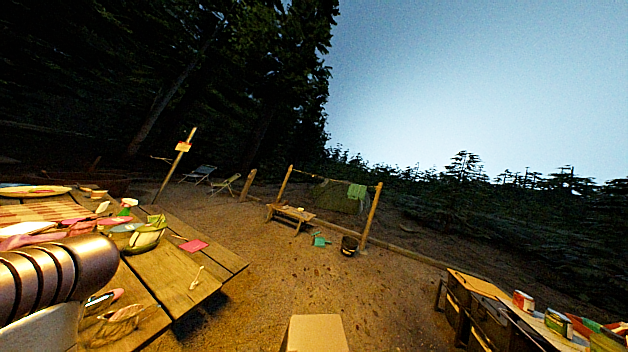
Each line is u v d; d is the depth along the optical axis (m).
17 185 0.940
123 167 3.761
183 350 0.677
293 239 1.944
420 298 1.327
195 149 5.155
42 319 0.093
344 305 1.092
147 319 0.392
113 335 0.335
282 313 0.940
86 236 0.128
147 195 2.424
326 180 2.506
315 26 7.992
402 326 1.019
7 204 0.750
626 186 2.007
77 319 0.108
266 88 8.055
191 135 1.947
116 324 0.339
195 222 1.866
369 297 1.218
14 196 0.799
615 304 1.677
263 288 1.097
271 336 0.802
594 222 2.095
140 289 0.465
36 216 0.691
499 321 0.776
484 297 0.954
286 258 1.511
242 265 0.918
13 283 0.088
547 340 0.550
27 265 0.096
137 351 0.340
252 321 0.858
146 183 3.059
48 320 0.095
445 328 1.072
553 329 0.594
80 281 0.108
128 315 0.379
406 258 2.057
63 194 0.969
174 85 4.520
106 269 0.121
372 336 0.911
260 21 4.947
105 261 0.121
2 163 2.371
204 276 0.561
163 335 0.716
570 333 0.569
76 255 0.112
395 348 0.869
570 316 0.662
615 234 2.082
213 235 1.658
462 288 1.055
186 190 3.142
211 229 1.777
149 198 2.324
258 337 0.786
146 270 0.536
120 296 0.434
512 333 0.683
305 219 2.030
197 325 0.784
